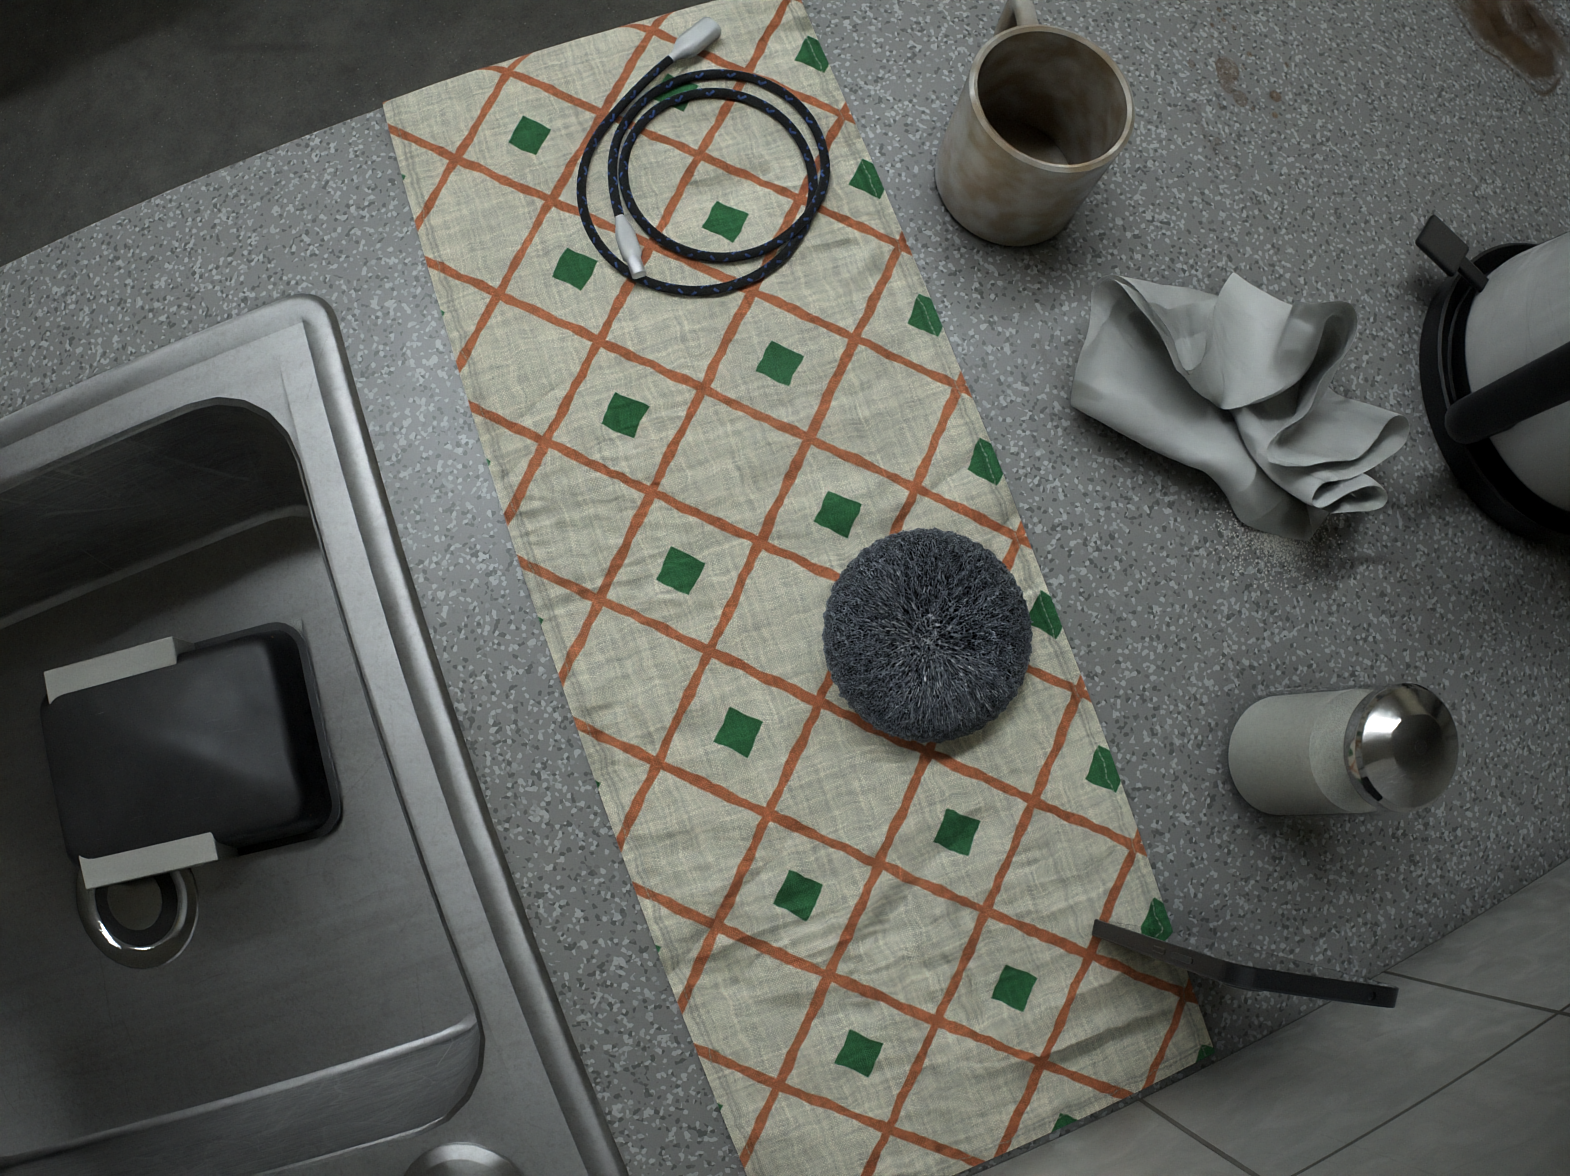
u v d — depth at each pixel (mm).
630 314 607
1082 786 588
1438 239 615
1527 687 620
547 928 556
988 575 573
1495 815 606
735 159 626
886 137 637
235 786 671
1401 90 678
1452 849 601
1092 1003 570
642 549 588
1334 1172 405
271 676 685
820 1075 554
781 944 563
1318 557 620
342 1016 696
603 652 578
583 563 584
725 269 615
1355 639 615
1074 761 589
